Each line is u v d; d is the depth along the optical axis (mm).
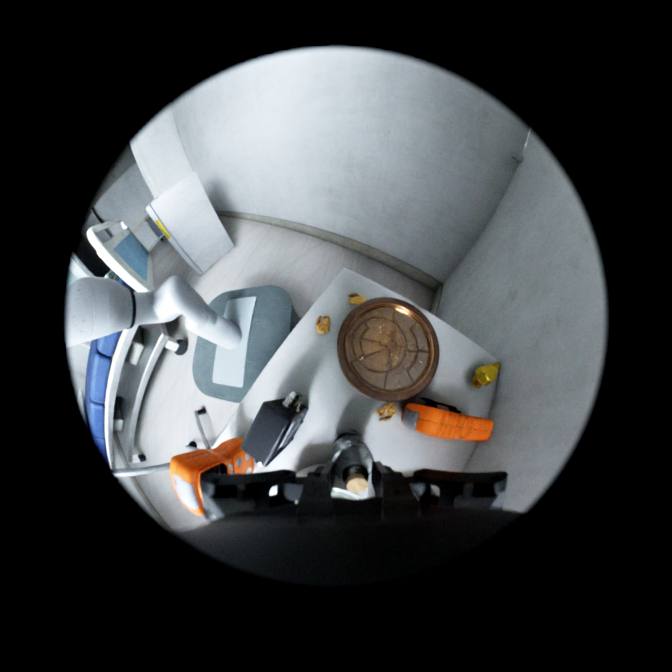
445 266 731
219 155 642
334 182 677
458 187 359
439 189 425
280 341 486
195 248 853
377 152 420
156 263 1403
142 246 439
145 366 437
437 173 367
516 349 151
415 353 191
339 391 185
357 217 826
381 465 79
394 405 169
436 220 561
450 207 460
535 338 109
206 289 986
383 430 160
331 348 210
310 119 332
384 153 410
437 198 467
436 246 676
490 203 305
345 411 174
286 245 1142
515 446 57
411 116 187
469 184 313
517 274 190
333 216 912
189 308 248
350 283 258
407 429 157
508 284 223
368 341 201
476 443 126
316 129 388
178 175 741
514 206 178
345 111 259
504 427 98
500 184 206
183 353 731
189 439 486
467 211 416
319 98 199
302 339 217
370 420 167
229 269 1063
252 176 835
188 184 457
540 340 96
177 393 616
